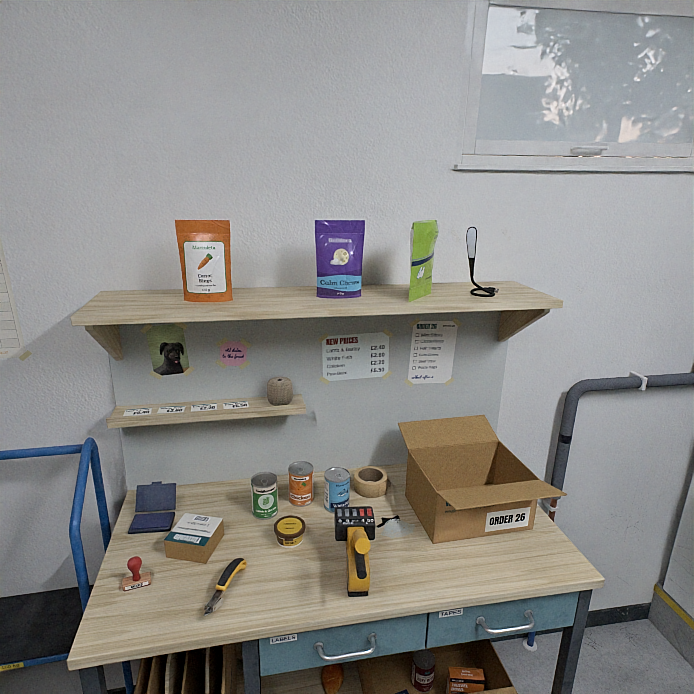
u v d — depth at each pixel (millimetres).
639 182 1582
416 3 1303
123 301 1271
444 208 1490
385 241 1488
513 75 1467
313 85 1318
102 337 1238
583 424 1851
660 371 1838
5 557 1584
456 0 1319
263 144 1340
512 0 1397
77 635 1085
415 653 1746
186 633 1090
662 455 1972
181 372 1475
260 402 1508
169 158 1309
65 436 1495
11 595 1630
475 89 1453
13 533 1563
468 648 1878
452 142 1433
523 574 1264
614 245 1637
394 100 1367
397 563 1290
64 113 1235
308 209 1416
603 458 1921
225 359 1487
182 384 1488
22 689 1753
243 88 1290
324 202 1418
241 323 1463
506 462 1533
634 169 1543
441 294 1405
